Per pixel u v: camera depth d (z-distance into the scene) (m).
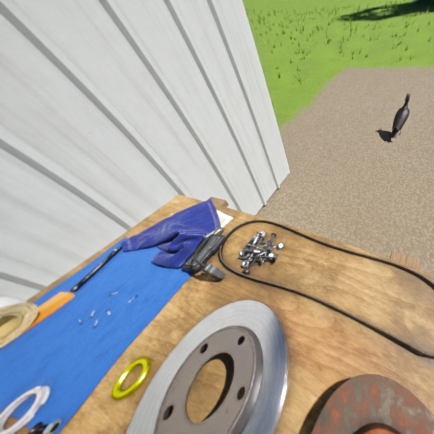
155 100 1.008
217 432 0.459
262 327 0.583
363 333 0.579
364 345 0.563
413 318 0.596
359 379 0.487
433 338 0.568
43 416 0.565
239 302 0.631
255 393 0.499
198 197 1.283
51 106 0.788
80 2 0.815
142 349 0.614
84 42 0.826
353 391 0.477
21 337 0.681
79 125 0.839
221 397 0.531
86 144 0.860
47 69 0.774
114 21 0.877
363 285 0.658
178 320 0.647
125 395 0.555
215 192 1.383
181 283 0.719
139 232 0.891
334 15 10.495
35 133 0.774
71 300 0.731
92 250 0.944
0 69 0.717
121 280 0.754
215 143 1.310
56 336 0.668
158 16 0.988
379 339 0.569
